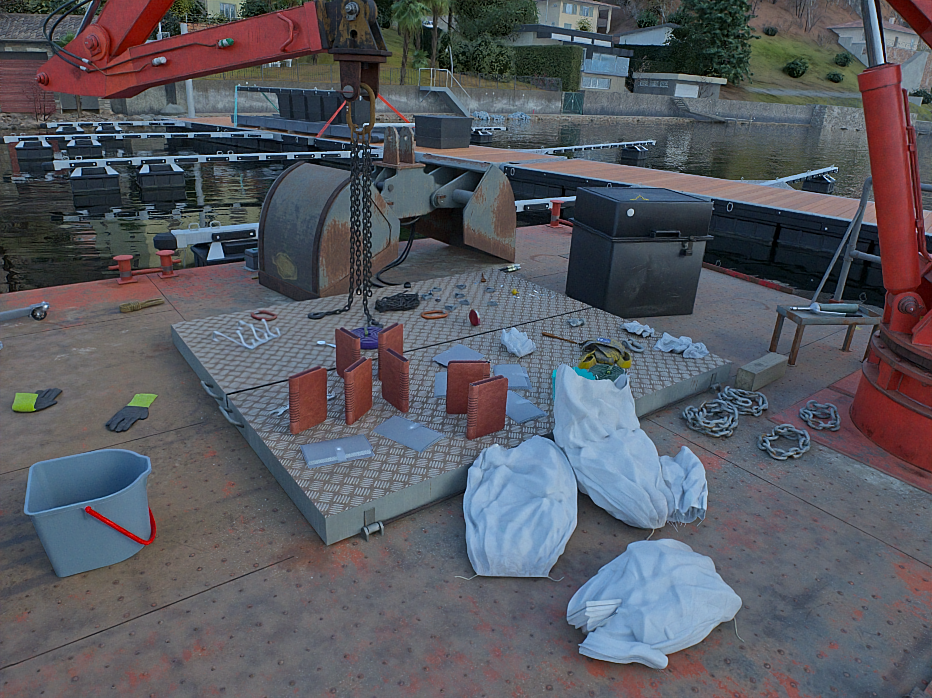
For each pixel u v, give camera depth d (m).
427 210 4.893
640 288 4.214
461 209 5.742
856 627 1.815
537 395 2.866
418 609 1.829
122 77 3.703
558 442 2.364
